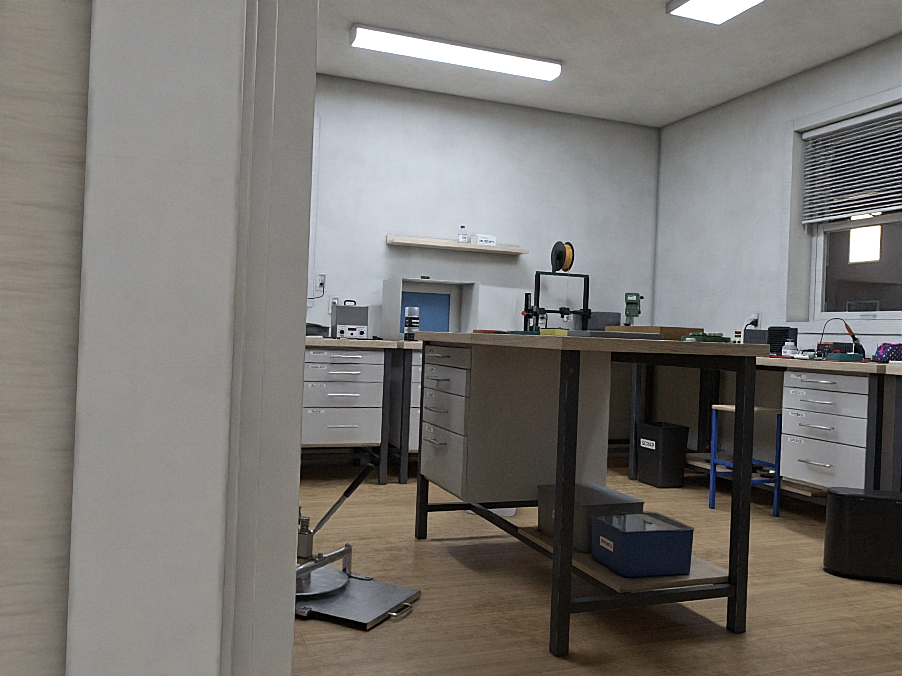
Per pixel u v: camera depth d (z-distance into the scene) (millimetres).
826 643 2196
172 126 309
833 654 2118
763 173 4643
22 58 301
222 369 317
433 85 4875
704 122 5175
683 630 2252
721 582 2269
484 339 2481
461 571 2729
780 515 3842
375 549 2962
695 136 5259
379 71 4652
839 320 4279
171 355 310
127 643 305
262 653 440
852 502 2826
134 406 305
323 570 2535
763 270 4614
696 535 3375
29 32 302
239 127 319
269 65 363
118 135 301
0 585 301
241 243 332
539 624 2254
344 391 4131
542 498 2691
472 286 4705
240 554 361
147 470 307
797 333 4064
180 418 311
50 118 305
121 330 303
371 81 4844
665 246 5529
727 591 2233
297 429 446
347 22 3930
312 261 4730
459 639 2120
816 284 4443
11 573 302
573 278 5399
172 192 309
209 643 316
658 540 2236
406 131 4944
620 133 5521
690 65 4346
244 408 361
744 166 4799
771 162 4585
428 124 4997
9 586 302
